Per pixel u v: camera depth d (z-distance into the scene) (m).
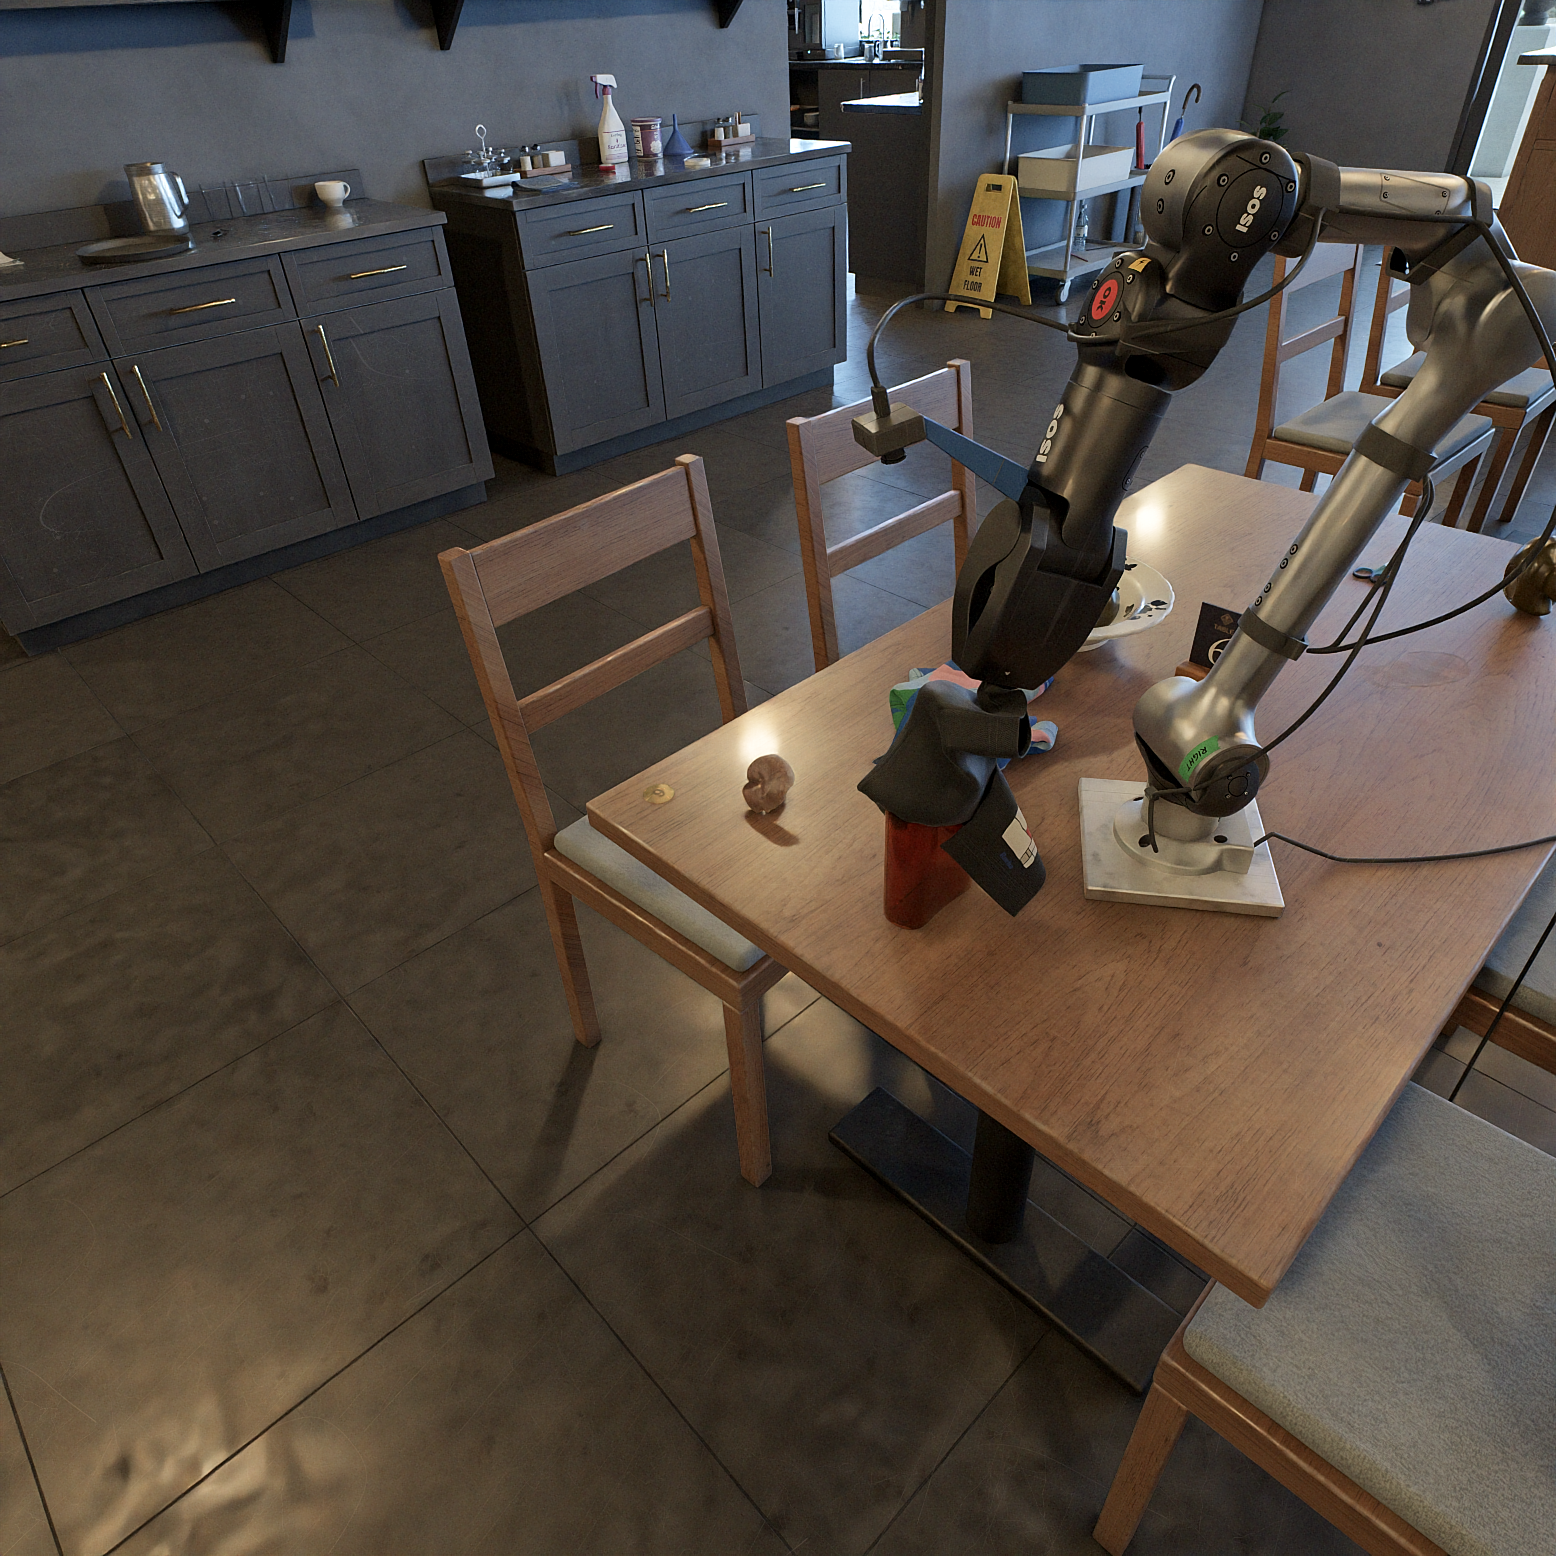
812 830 0.985
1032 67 5.244
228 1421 1.289
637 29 3.782
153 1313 1.401
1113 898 0.888
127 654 2.872
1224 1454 1.213
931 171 5.130
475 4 3.383
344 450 3.181
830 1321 1.354
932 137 5.045
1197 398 4.191
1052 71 5.234
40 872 2.145
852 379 4.593
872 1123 1.552
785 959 0.878
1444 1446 0.802
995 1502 1.185
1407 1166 0.988
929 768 0.774
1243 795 0.826
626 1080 1.669
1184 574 1.368
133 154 2.943
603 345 3.652
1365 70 6.156
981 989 0.821
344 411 3.132
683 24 3.894
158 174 2.858
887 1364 1.309
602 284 3.551
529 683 2.657
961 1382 1.288
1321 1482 0.815
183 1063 1.735
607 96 3.696
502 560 1.285
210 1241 1.480
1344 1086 0.736
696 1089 1.650
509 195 3.283
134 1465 1.254
